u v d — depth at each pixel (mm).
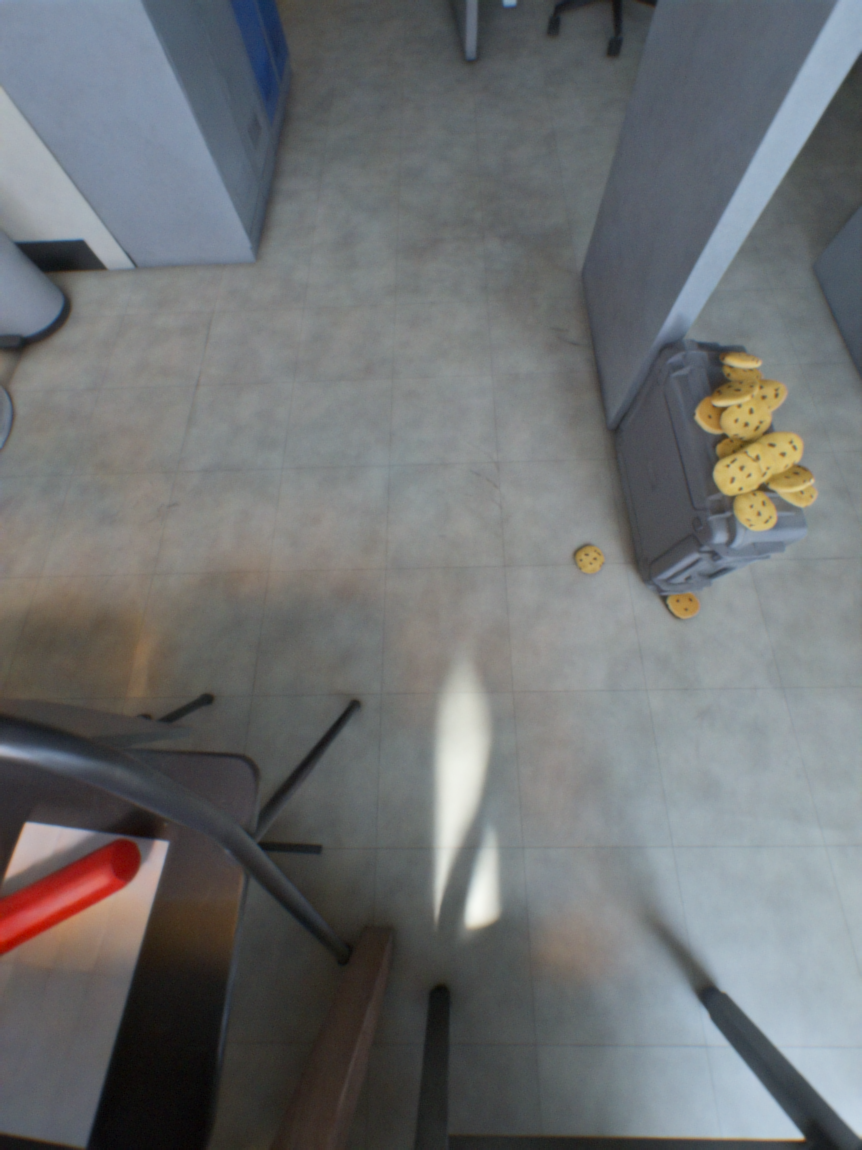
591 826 856
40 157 1161
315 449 1183
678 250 785
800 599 996
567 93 1718
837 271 1263
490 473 1138
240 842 406
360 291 1383
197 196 1257
